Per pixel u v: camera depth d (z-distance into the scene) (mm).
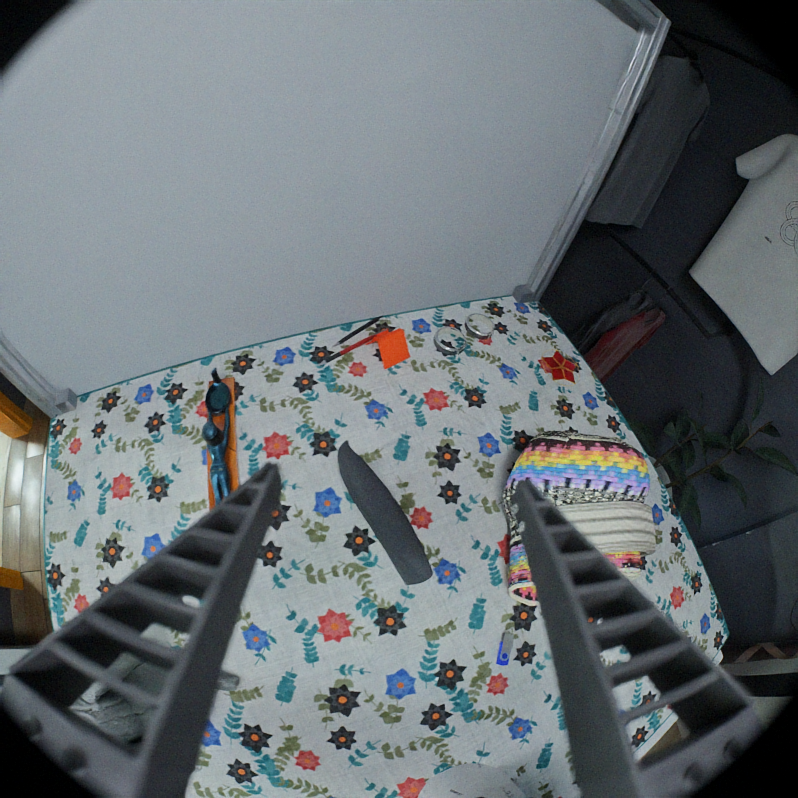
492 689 365
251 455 533
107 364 514
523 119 434
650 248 1146
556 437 447
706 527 1074
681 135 695
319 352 672
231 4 179
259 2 190
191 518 455
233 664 344
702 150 729
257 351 653
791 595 576
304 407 598
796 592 556
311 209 470
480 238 656
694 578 472
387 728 321
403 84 342
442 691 361
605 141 475
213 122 297
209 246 445
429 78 342
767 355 645
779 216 484
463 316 789
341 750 292
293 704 326
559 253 735
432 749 304
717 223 806
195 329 562
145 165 297
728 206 734
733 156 622
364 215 517
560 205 640
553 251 724
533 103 408
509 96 391
